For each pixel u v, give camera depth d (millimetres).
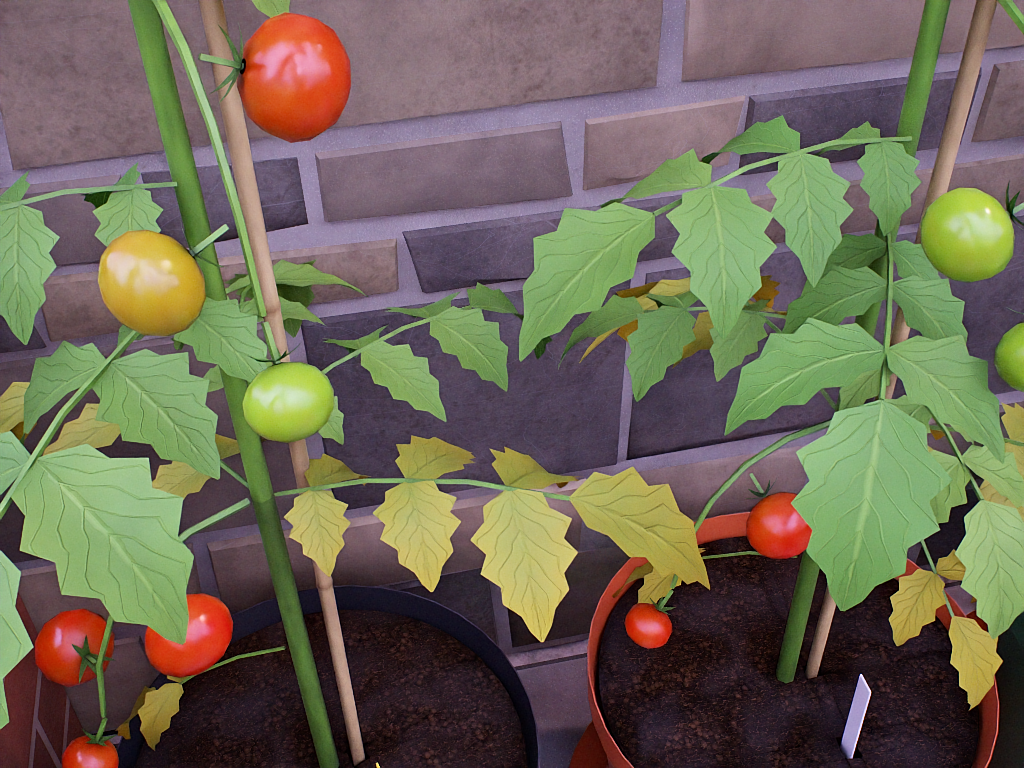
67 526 372
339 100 372
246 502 570
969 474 524
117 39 633
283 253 750
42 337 755
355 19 652
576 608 1060
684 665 807
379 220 751
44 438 388
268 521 583
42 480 379
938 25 480
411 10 656
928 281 491
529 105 720
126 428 403
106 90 651
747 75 739
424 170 726
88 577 370
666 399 909
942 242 419
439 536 541
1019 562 510
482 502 939
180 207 461
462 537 952
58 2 614
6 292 416
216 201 711
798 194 477
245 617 832
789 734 768
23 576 885
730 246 457
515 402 869
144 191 439
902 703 784
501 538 538
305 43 361
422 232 761
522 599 535
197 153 694
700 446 956
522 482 557
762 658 811
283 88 362
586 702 1050
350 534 925
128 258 347
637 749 763
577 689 1061
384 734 771
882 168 497
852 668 806
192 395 421
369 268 763
